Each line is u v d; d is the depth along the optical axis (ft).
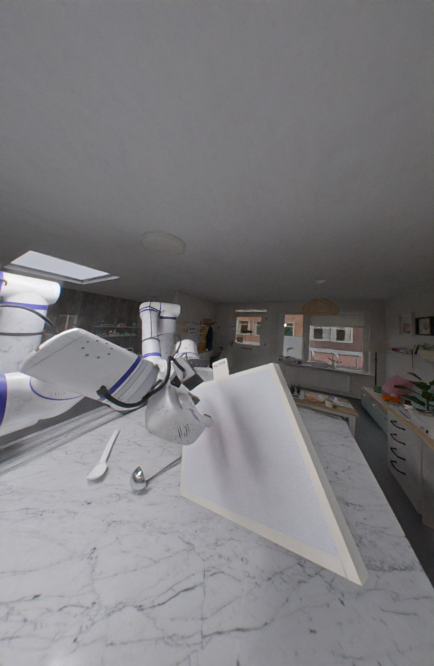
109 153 2.138
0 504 1.499
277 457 0.772
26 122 1.844
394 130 1.739
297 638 0.925
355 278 6.500
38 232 4.250
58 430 2.520
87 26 1.218
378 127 1.721
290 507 0.658
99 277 9.228
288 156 2.057
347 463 2.183
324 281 6.994
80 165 2.327
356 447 2.498
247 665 0.844
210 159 2.146
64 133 1.934
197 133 1.862
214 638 0.912
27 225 3.948
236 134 1.851
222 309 15.327
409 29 1.162
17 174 2.532
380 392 7.978
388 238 3.689
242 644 0.899
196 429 0.718
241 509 0.788
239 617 0.982
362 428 6.828
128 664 0.830
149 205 3.051
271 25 1.175
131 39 1.264
